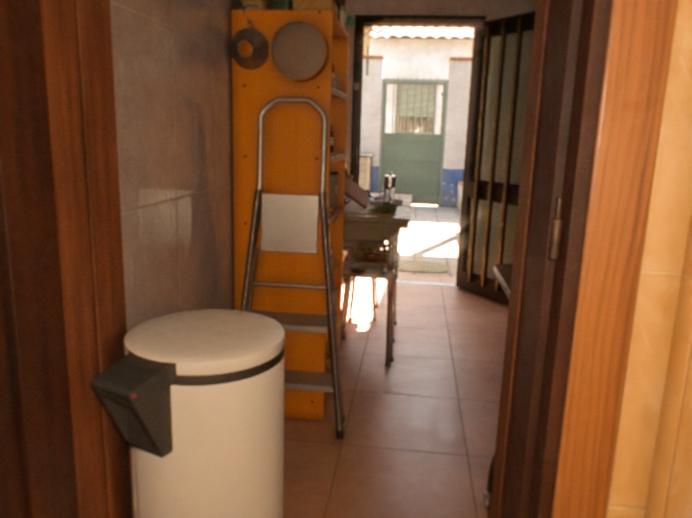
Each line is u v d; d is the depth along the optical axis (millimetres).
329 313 2128
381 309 3813
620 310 715
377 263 3024
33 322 940
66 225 1055
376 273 2884
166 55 1559
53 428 1009
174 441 1165
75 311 1099
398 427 2290
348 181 2896
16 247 889
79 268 1104
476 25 4000
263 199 2108
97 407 1197
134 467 1246
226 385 1155
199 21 1775
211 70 1899
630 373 744
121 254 1262
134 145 1409
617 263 704
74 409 1113
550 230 773
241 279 2245
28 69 895
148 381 1087
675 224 700
